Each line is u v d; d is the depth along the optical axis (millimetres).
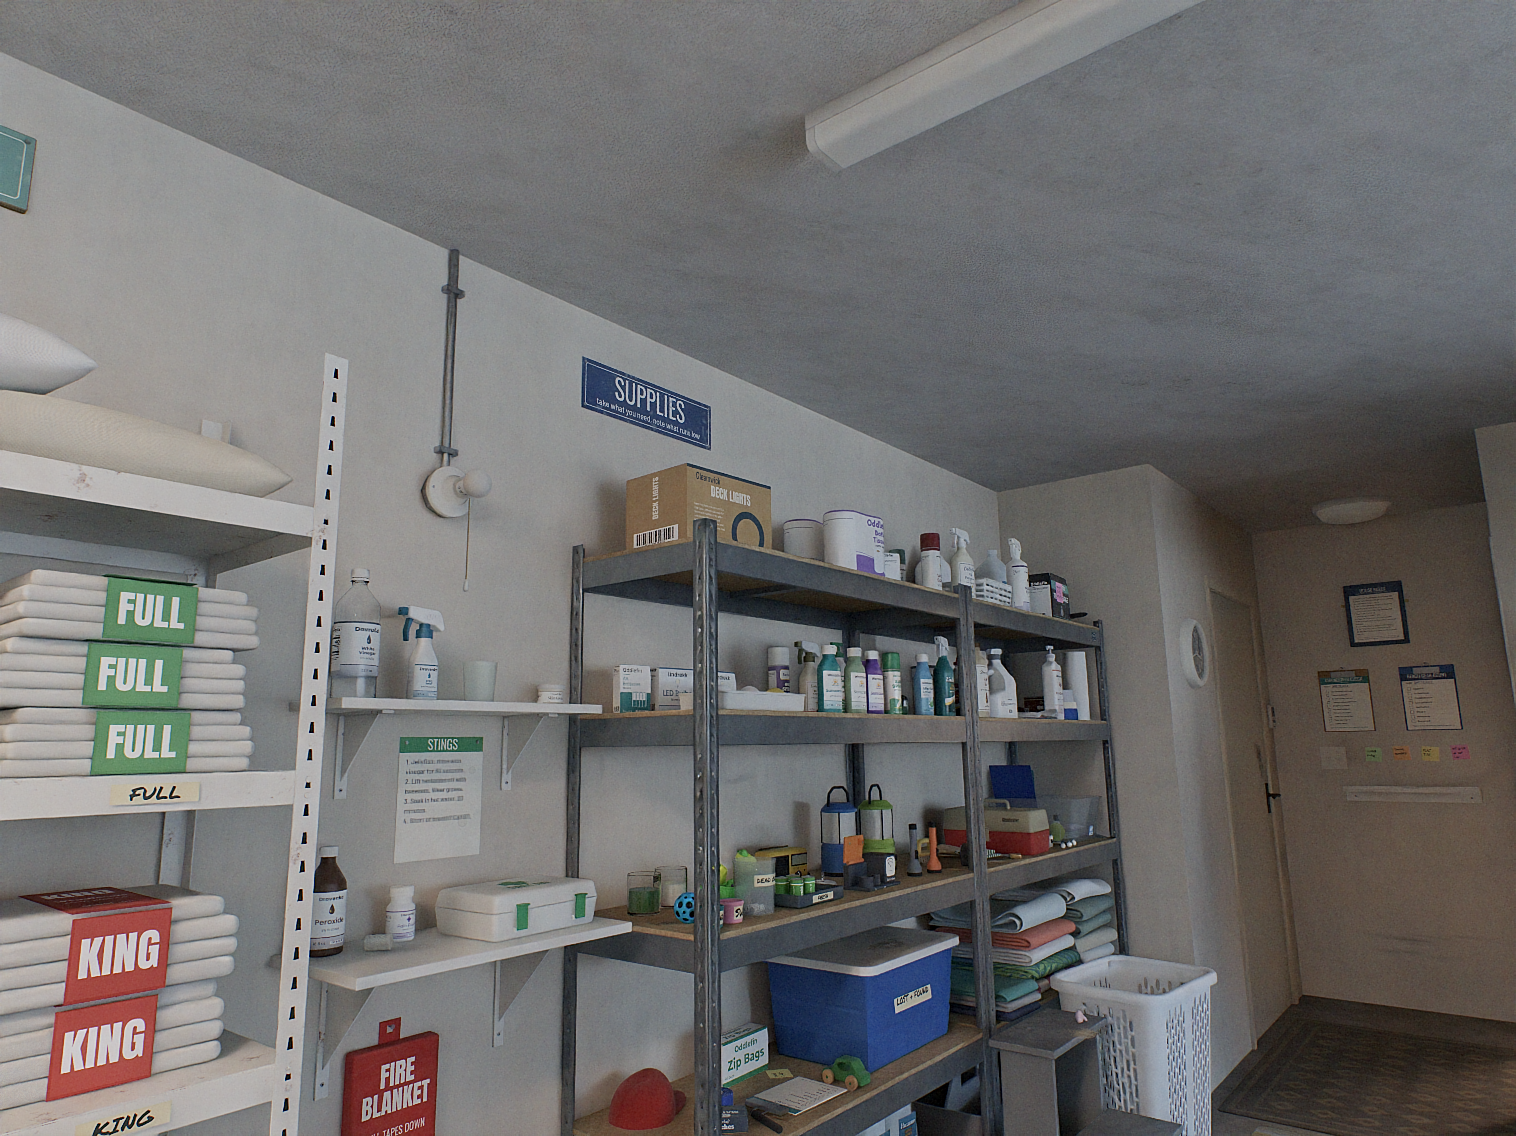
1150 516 3943
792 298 2460
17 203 1534
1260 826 4693
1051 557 4190
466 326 2208
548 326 2403
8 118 1555
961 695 2979
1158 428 3530
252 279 1834
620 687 2265
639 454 2599
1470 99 1732
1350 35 1569
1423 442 3749
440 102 1696
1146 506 3959
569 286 2378
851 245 2204
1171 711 3791
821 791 3051
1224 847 4138
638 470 2588
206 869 1642
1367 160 1910
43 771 1170
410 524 2031
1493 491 3534
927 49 1586
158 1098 1156
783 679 2675
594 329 2526
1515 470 3501
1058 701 3625
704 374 2859
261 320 1837
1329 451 3847
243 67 1602
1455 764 4657
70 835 1498
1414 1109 3370
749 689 2280
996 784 3771
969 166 1909
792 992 2565
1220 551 4759
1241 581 5036
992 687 3348
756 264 2284
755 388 3049
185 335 1726
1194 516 4451
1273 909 4685
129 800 1169
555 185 1951
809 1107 2192
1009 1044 2593
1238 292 2466
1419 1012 4574
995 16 1512
